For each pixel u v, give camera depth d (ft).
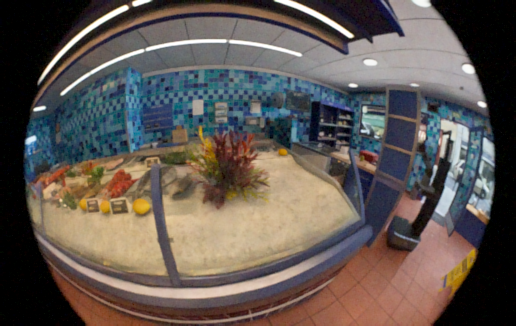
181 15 0.824
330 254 1.108
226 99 8.590
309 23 1.330
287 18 1.226
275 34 4.046
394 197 2.895
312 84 10.195
